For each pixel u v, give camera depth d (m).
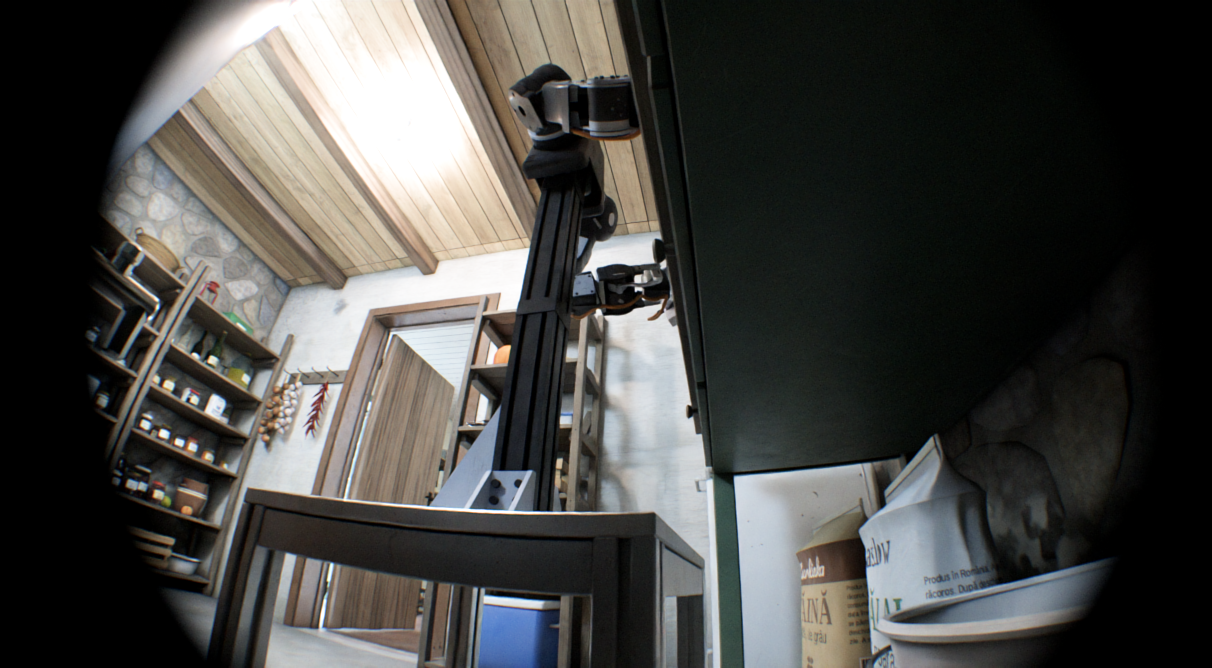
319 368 2.772
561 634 1.400
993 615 0.283
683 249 0.444
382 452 2.779
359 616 2.237
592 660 0.224
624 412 2.215
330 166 2.354
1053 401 0.562
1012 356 0.595
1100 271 0.413
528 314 0.636
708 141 0.319
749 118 0.301
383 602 2.476
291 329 3.066
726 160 0.333
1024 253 0.399
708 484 1.352
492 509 0.478
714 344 0.563
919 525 0.407
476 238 2.922
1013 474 0.663
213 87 1.797
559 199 0.767
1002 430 0.717
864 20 0.232
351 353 2.787
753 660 1.031
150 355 1.820
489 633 1.454
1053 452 0.564
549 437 0.555
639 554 0.255
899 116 0.287
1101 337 0.460
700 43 0.256
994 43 0.227
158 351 1.892
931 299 0.475
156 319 2.089
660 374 2.296
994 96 0.260
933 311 0.495
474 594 0.632
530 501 0.475
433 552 0.281
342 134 2.125
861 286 0.459
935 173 0.327
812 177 0.342
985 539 0.375
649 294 0.922
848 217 0.377
